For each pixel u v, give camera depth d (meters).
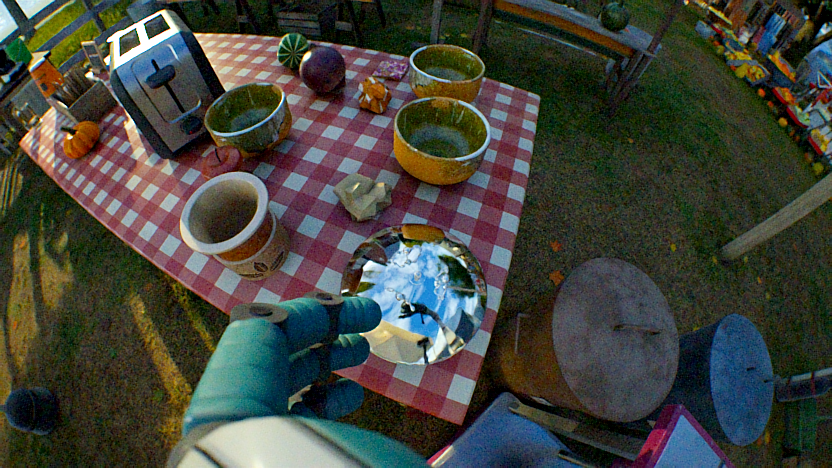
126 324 1.097
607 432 0.476
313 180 0.393
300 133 0.438
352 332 0.098
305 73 0.431
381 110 0.456
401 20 2.520
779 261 1.304
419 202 0.378
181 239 0.345
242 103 0.414
